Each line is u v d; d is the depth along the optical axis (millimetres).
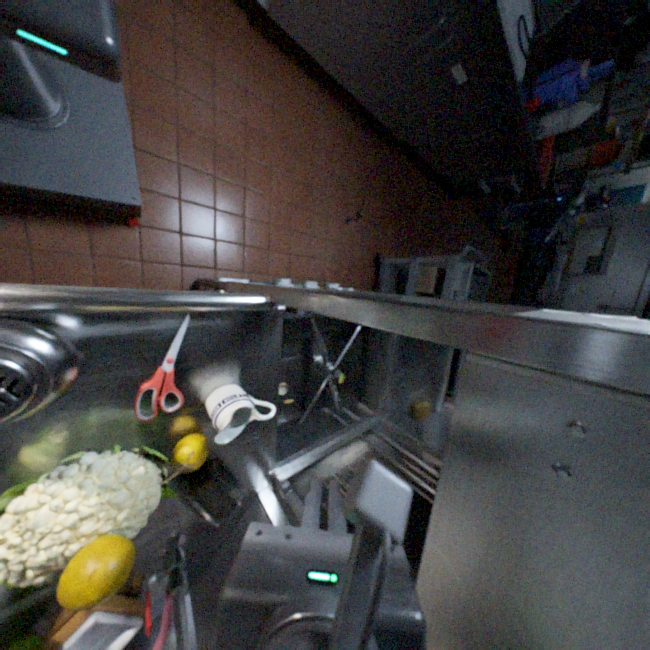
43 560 265
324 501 627
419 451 858
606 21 1352
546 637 166
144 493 335
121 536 290
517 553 177
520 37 997
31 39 317
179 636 356
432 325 214
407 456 827
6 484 310
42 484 282
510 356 170
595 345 137
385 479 101
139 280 1024
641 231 5099
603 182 7277
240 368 505
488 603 195
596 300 5656
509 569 182
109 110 674
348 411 1051
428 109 1420
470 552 204
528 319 161
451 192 2869
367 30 1015
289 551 139
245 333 496
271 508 572
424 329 221
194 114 1035
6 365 223
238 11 1067
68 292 289
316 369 873
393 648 107
